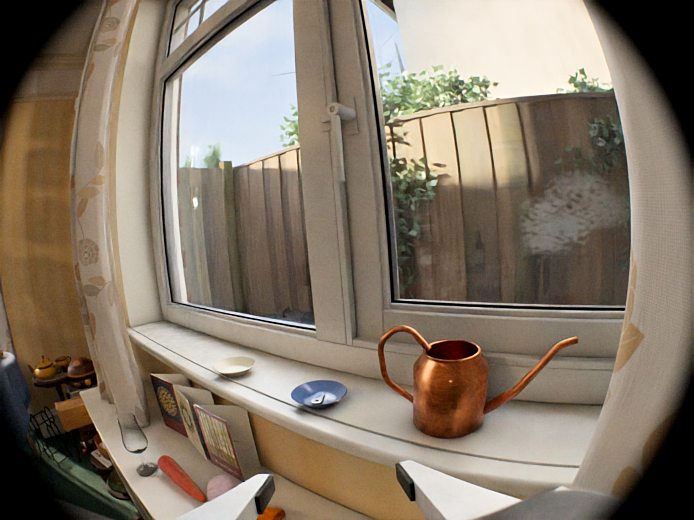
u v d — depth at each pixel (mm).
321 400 482
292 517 427
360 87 509
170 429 688
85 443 1029
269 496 118
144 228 1024
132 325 984
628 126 107
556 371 365
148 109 987
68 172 1611
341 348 587
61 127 1504
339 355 592
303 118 567
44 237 1501
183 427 658
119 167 927
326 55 515
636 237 117
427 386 361
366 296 564
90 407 735
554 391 367
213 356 710
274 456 547
